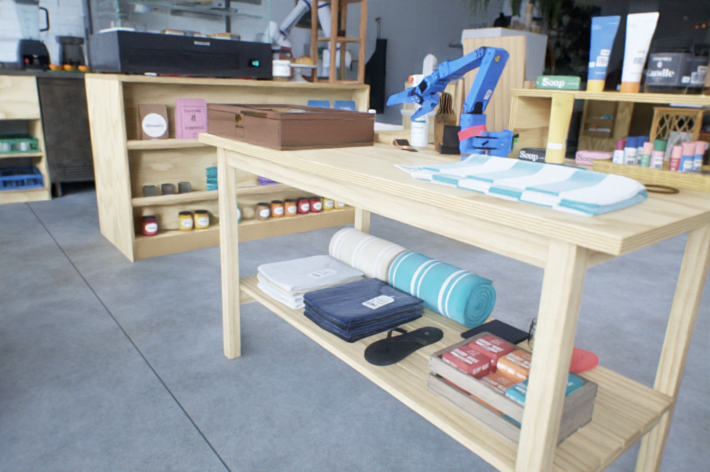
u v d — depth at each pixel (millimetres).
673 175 995
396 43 6219
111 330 1903
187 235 2778
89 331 1889
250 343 1851
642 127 6811
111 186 2719
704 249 1076
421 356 1291
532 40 5281
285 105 1713
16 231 3020
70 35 3915
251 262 2669
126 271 2477
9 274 2383
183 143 2620
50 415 1420
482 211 791
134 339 1845
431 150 1413
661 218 738
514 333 1407
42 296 2165
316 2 3143
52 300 2132
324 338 1362
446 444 1369
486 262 2818
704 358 1877
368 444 1357
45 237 2933
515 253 803
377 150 1365
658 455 1213
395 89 6383
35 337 1831
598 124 6821
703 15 10132
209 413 1456
